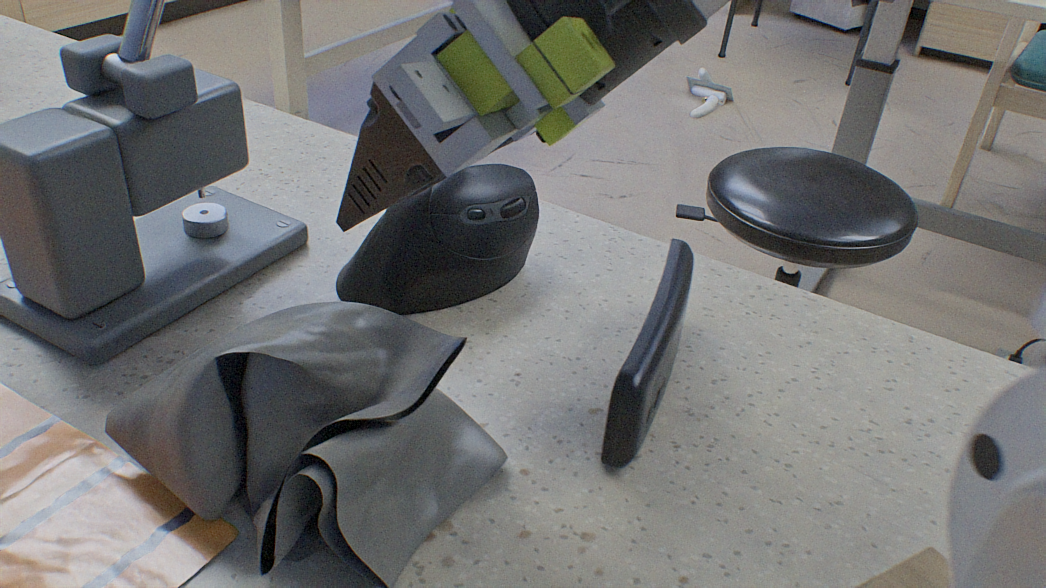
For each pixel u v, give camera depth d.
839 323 0.483
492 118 0.292
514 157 2.736
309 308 0.359
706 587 0.330
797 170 1.576
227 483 0.331
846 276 2.282
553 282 0.497
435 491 0.348
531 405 0.409
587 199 2.537
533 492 0.364
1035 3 1.552
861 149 2.073
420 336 0.368
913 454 0.399
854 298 2.197
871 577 0.340
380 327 0.369
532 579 0.328
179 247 0.474
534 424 0.398
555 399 0.413
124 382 0.402
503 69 0.270
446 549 0.337
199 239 0.482
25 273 0.410
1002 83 2.435
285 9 2.446
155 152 0.417
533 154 2.763
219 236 0.486
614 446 0.364
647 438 0.396
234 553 0.328
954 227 2.059
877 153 2.957
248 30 3.540
